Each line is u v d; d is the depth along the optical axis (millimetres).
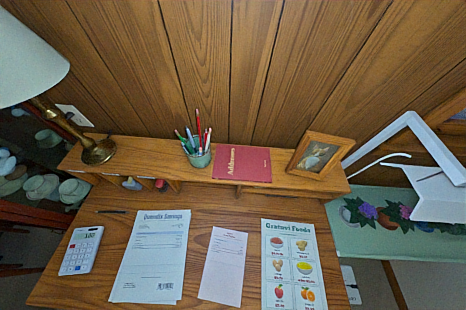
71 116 571
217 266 525
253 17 314
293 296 489
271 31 331
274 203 658
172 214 612
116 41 367
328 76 405
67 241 544
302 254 556
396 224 683
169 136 673
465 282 752
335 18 306
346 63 375
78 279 486
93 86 480
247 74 416
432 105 457
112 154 540
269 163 540
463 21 295
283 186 509
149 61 403
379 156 697
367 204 665
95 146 517
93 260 513
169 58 393
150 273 504
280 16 312
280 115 530
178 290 483
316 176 517
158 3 307
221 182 508
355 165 777
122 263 516
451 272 805
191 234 578
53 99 536
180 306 464
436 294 855
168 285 489
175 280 497
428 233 741
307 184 517
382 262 1167
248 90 456
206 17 318
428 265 904
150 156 551
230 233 585
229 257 542
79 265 497
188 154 458
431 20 297
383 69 381
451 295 796
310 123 552
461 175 313
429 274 895
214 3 299
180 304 467
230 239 574
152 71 426
